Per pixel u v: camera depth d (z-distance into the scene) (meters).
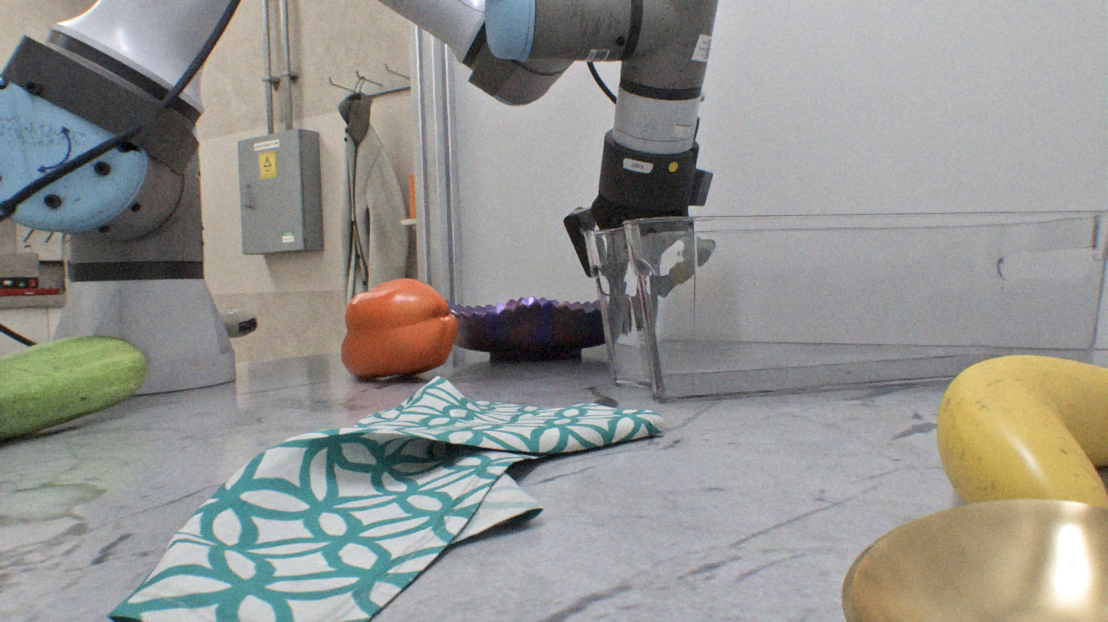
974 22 0.630
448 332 0.548
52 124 0.408
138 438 0.361
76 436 0.372
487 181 0.922
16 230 3.648
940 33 0.644
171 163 0.470
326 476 0.234
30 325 3.155
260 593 0.159
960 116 0.639
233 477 0.216
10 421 0.351
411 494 0.233
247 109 3.413
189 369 0.542
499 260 0.917
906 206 0.665
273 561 0.180
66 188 0.410
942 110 0.646
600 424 0.308
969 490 0.185
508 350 0.647
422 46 0.929
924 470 0.255
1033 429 0.177
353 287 2.854
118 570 0.187
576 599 0.161
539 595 0.164
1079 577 0.141
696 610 0.154
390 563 0.181
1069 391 0.222
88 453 0.330
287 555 0.186
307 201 3.113
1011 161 0.620
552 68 0.545
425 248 0.931
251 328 0.646
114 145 0.411
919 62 0.654
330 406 0.440
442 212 0.920
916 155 0.659
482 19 0.581
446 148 0.936
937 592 0.139
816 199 0.707
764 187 0.734
